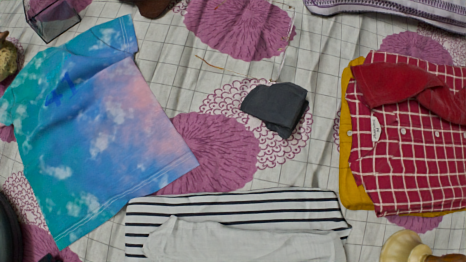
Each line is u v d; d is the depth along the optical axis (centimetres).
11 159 39.1
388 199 33.8
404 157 36.6
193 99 42.4
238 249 33.0
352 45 45.5
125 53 43.4
